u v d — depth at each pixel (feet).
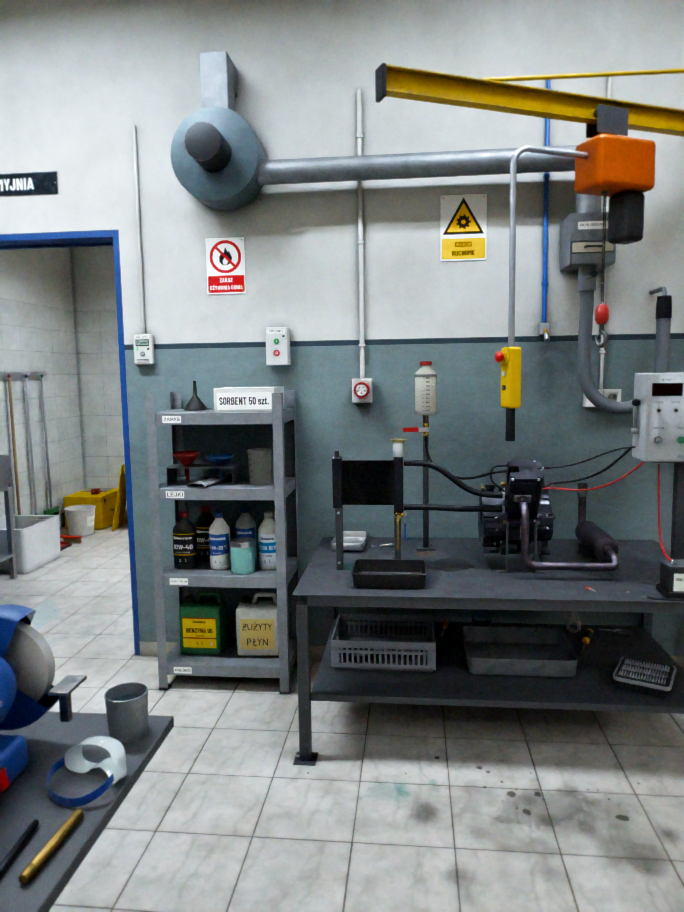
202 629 9.936
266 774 7.672
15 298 18.097
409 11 9.456
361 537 10.065
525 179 9.550
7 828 2.860
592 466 9.904
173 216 10.117
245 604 9.962
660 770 7.631
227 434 10.411
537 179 9.534
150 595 10.841
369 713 9.008
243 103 9.827
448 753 8.036
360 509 10.331
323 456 10.297
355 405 10.158
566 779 7.490
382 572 8.363
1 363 17.459
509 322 7.935
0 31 10.069
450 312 9.862
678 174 9.339
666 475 9.811
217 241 10.081
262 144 9.866
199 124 8.775
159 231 10.164
